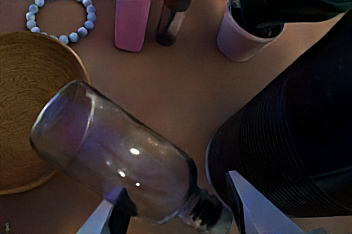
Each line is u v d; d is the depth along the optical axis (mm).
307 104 112
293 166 128
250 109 174
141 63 261
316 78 108
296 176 129
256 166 159
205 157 244
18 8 250
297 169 126
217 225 128
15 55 200
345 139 94
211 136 253
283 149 132
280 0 185
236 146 181
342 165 100
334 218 255
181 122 251
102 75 248
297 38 325
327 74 101
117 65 255
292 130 122
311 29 338
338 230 252
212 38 292
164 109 251
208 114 260
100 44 258
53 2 261
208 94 267
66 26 256
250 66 291
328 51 104
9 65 202
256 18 223
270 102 146
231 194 132
